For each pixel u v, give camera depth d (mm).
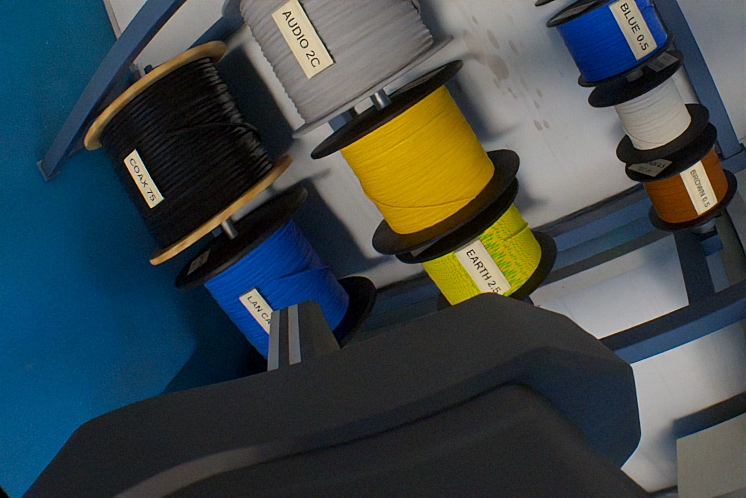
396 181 522
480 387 68
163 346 647
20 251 490
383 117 500
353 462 55
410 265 867
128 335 590
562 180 771
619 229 781
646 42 464
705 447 764
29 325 466
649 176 510
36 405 441
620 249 736
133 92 511
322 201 857
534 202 790
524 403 64
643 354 453
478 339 78
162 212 554
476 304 89
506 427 59
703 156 485
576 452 52
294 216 880
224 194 589
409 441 59
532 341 75
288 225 688
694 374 857
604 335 852
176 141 559
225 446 55
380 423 62
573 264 768
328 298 680
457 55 738
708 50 677
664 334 442
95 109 508
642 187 755
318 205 862
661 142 501
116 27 833
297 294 642
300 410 65
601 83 480
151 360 605
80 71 716
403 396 67
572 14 473
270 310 610
